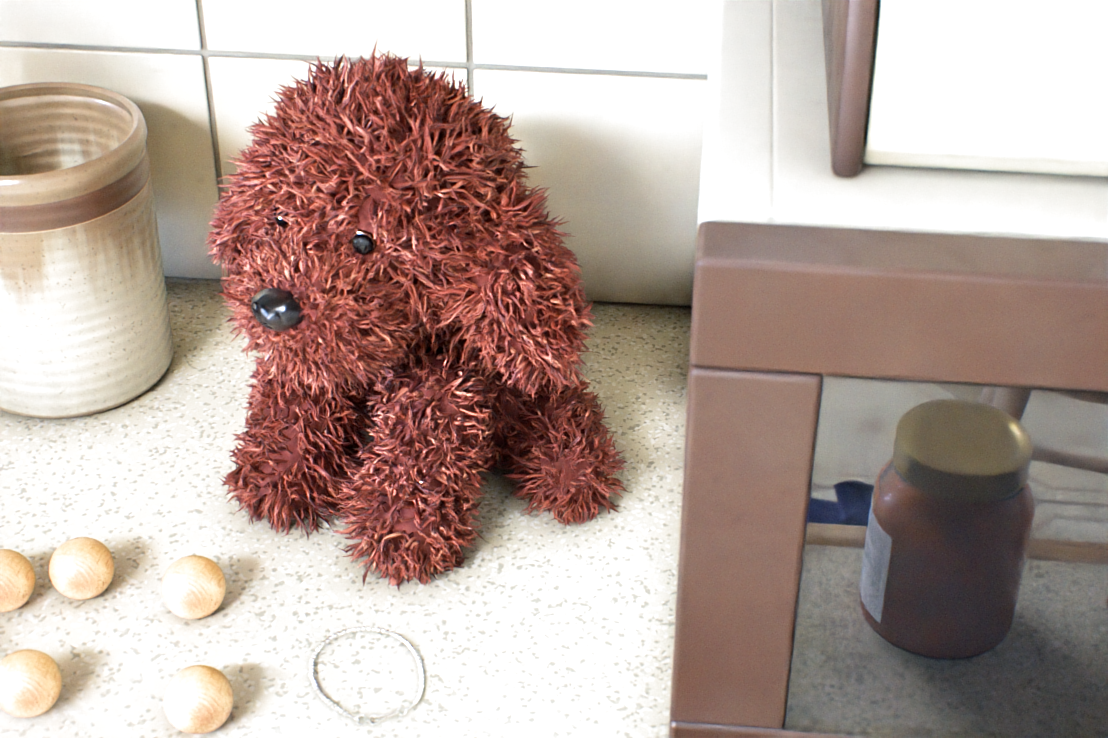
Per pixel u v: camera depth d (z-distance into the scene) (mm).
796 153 618
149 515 880
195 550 858
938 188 597
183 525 874
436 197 761
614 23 947
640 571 847
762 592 635
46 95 955
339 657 796
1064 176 605
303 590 834
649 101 971
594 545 863
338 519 879
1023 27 575
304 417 848
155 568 846
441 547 826
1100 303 554
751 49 693
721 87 663
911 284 557
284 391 854
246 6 963
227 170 1022
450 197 771
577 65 963
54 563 816
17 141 963
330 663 792
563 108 979
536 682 783
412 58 971
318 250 767
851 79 583
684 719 676
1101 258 562
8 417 950
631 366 996
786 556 625
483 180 765
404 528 824
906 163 604
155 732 756
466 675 787
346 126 765
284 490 852
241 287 783
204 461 918
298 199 764
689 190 1000
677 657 658
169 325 982
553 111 980
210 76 990
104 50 989
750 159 614
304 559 853
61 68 995
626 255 1028
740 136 629
